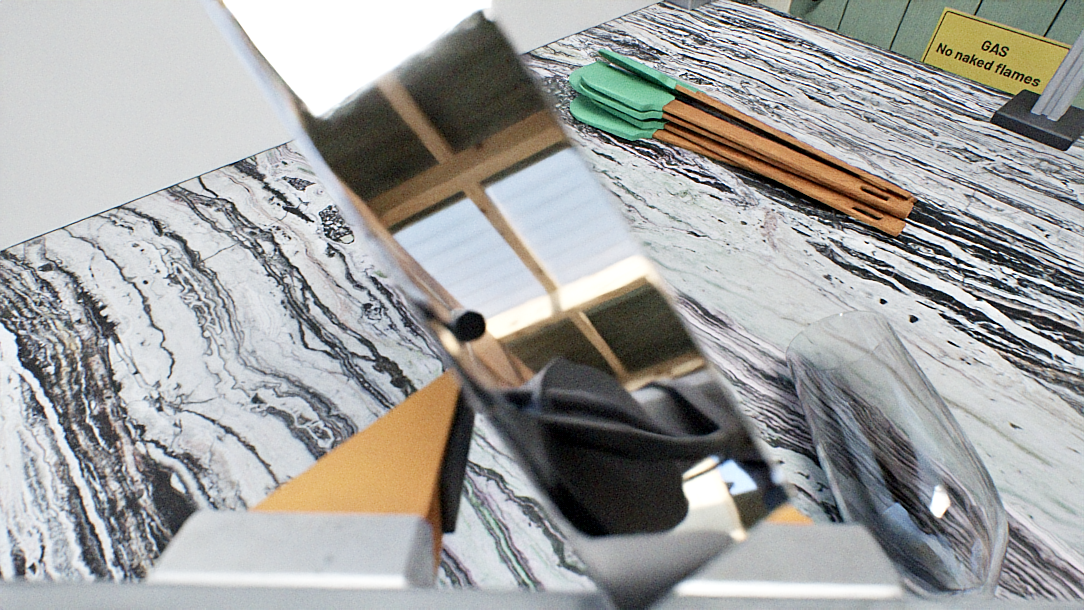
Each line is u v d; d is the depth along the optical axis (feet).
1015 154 1.633
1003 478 0.989
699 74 1.925
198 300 1.240
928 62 2.717
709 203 1.475
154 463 0.993
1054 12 2.321
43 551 0.895
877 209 1.444
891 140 1.674
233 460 0.998
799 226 1.419
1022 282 1.299
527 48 2.010
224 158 1.548
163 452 1.006
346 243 1.363
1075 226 1.429
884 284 1.291
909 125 1.728
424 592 0.174
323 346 1.162
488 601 0.172
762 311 1.235
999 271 1.322
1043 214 1.458
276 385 1.100
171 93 1.386
